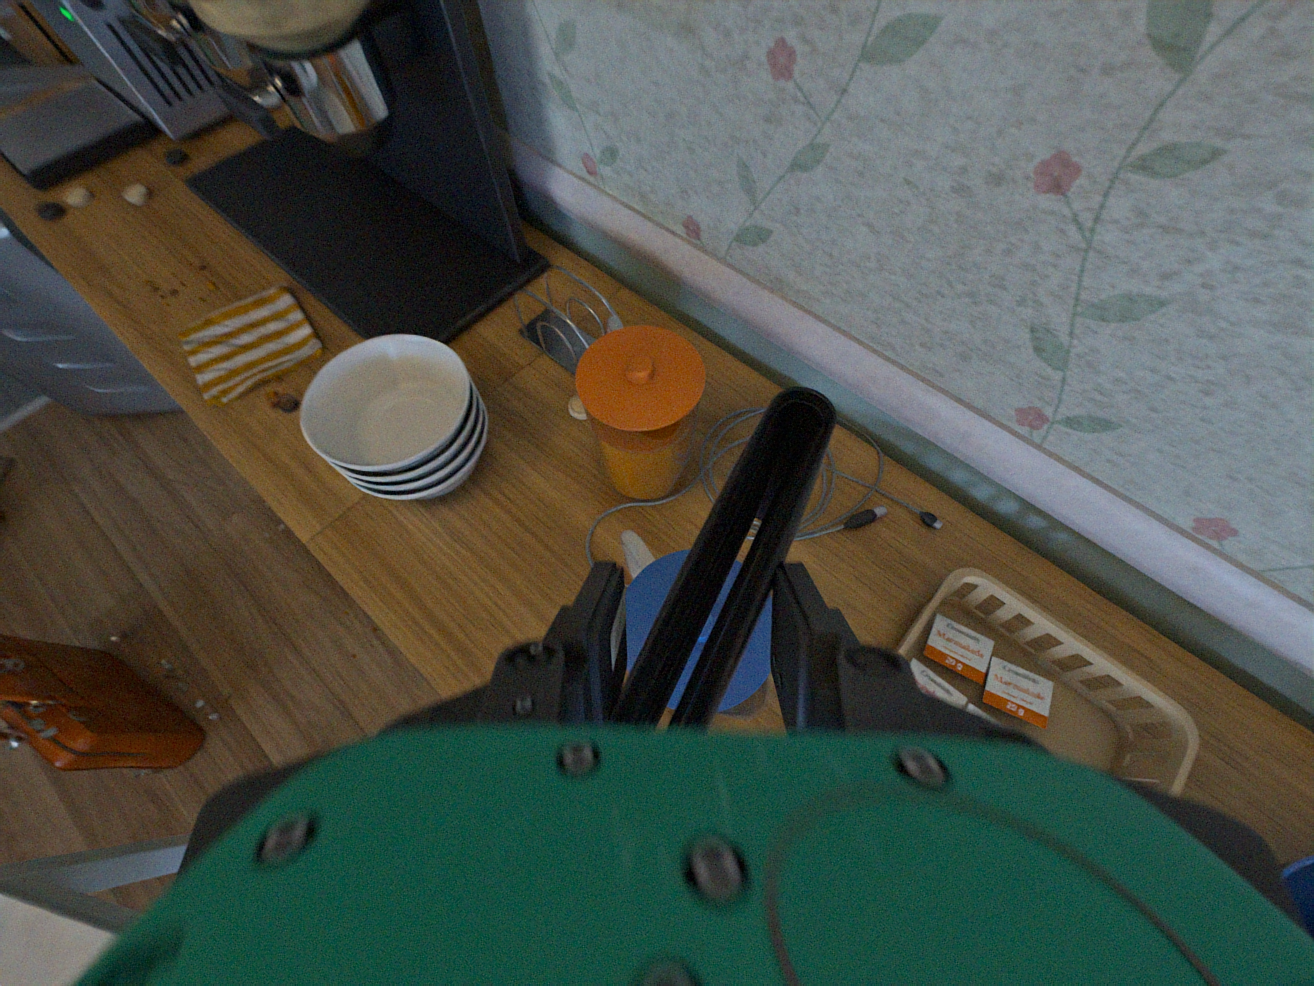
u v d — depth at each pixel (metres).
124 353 1.364
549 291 0.634
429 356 0.520
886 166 0.388
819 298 0.514
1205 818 0.068
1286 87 0.245
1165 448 0.393
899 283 0.446
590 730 0.065
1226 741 0.452
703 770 0.056
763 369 0.648
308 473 0.573
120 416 1.652
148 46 0.491
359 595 0.514
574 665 0.103
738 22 0.388
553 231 0.751
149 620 1.374
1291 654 0.421
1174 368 0.354
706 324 0.662
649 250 0.610
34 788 1.209
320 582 1.414
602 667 0.107
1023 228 0.356
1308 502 0.355
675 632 0.133
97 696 1.114
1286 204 0.270
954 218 0.381
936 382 0.490
